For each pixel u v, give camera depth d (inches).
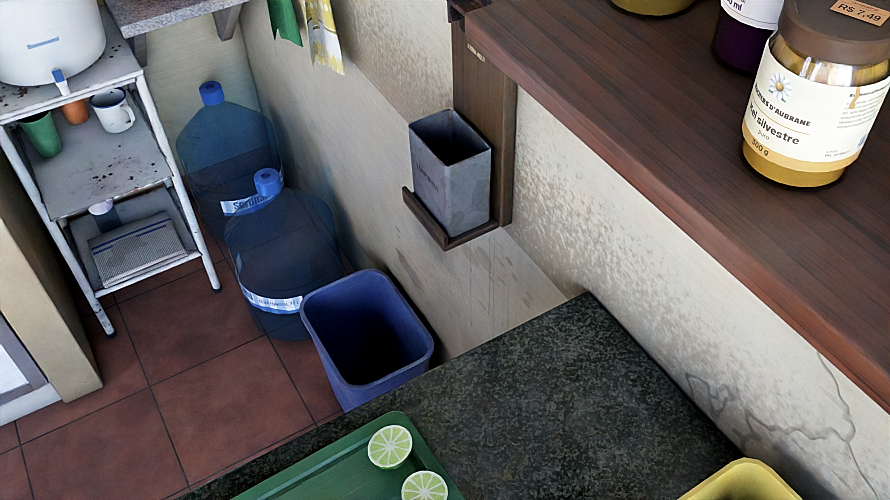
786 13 16.31
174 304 88.47
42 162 74.22
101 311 82.69
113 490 73.63
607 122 20.28
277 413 78.61
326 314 74.18
